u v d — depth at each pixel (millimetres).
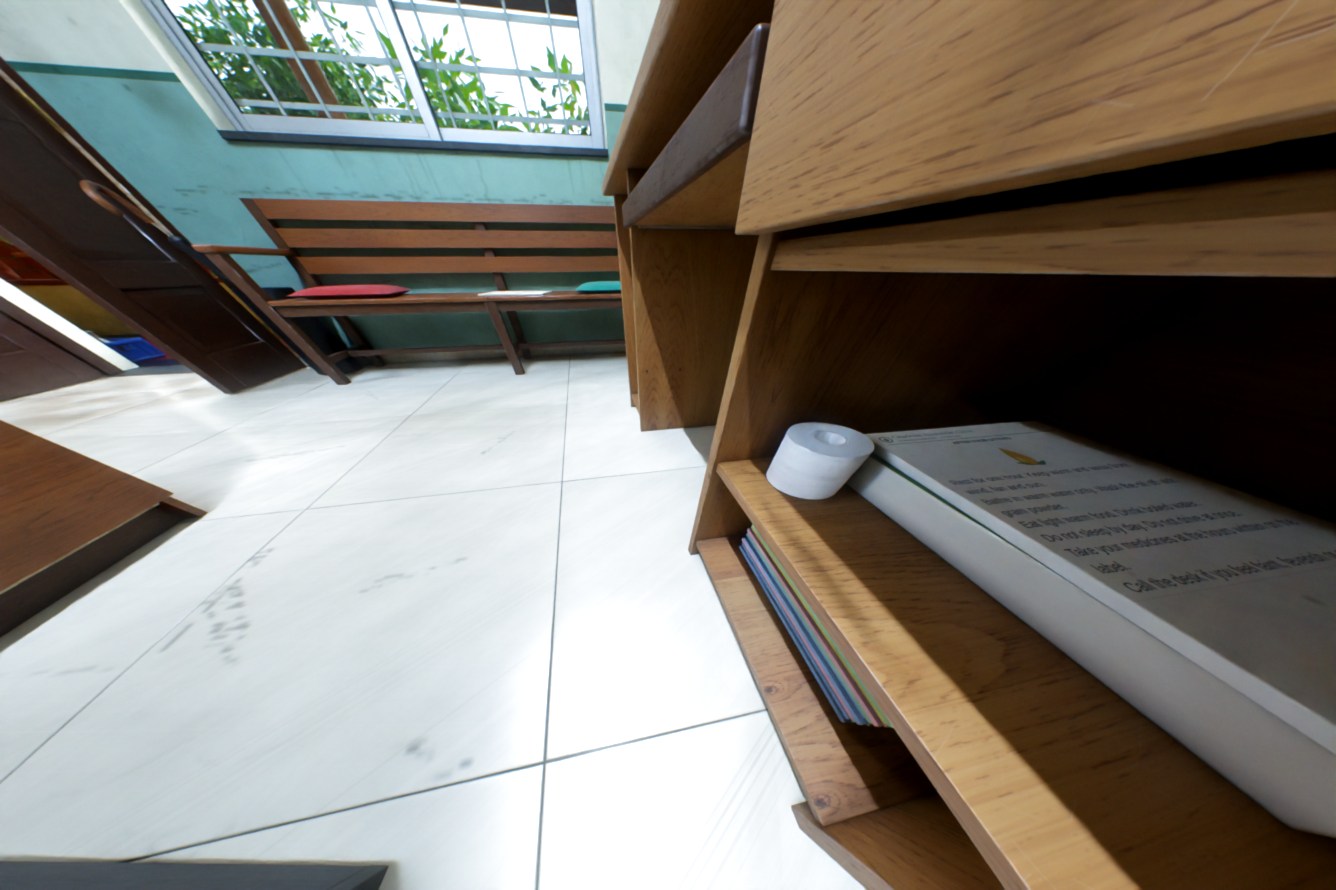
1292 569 157
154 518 614
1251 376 236
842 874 268
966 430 291
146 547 591
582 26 1053
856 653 173
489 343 1742
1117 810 122
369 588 511
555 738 348
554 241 1373
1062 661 168
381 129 1137
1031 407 360
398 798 309
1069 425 333
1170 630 134
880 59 86
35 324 1380
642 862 275
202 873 252
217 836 288
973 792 127
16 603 462
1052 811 122
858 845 217
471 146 1137
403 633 448
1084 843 115
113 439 971
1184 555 165
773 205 141
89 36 865
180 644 437
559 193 1293
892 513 261
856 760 284
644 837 287
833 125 104
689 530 620
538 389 1345
